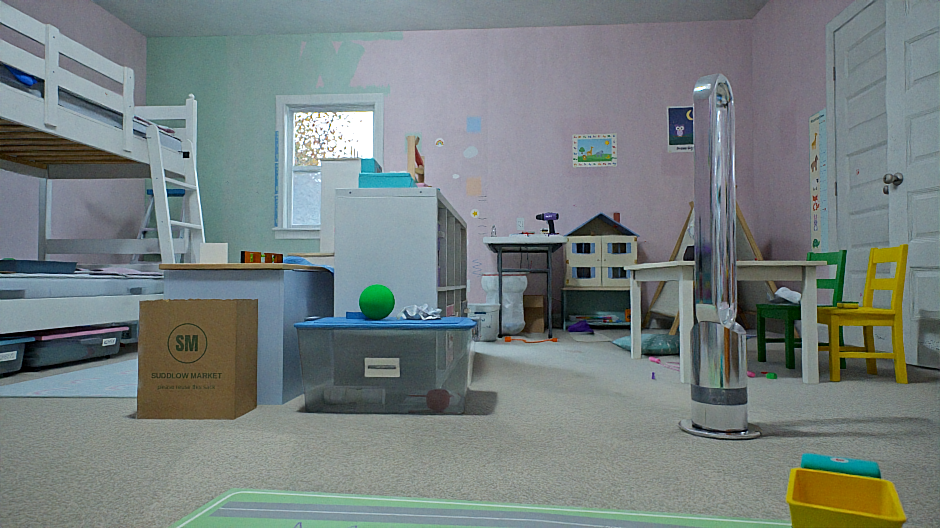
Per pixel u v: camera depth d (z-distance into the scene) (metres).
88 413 1.994
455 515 1.097
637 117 5.728
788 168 4.918
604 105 5.754
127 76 3.439
